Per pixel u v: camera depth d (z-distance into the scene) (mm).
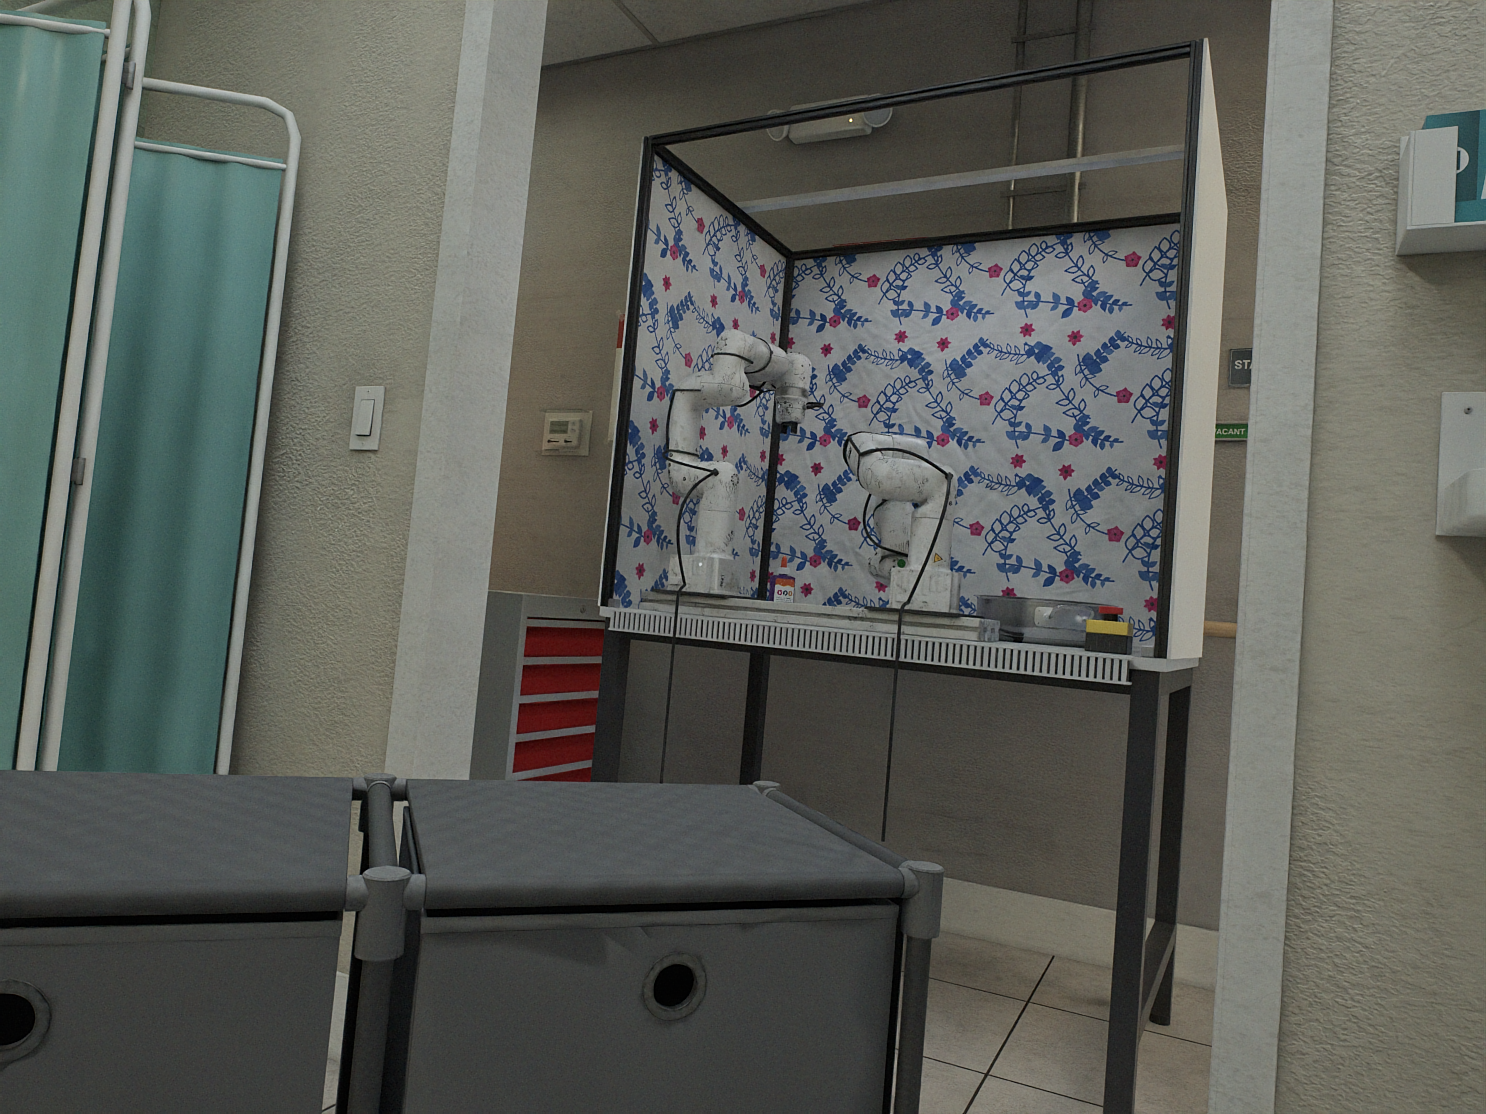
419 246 1812
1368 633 1121
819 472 2752
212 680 1862
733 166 3252
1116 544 2370
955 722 2779
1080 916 2580
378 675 1763
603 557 2152
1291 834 1137
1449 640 1088
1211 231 1926
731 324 2586
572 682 2799
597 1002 570
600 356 3415
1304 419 1158
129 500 1834
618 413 2168
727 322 2567
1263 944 1128
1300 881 1129
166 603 1847
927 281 2654
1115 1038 1602
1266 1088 1114
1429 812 1082
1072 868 2612
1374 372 1141
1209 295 1955
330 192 1928
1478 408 1090
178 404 1870
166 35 2207
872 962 633
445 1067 540
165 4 2219
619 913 577
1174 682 1864
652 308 2265
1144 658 1625
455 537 1757
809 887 614
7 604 1422
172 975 495
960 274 2613
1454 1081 1051
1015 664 1692
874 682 2891
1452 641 1087
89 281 1449
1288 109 1194
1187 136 1666
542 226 3577
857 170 3059
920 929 639
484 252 1785
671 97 3383
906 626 1832
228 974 504
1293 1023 1119
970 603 2521
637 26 3309
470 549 1793
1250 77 2594
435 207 1804
